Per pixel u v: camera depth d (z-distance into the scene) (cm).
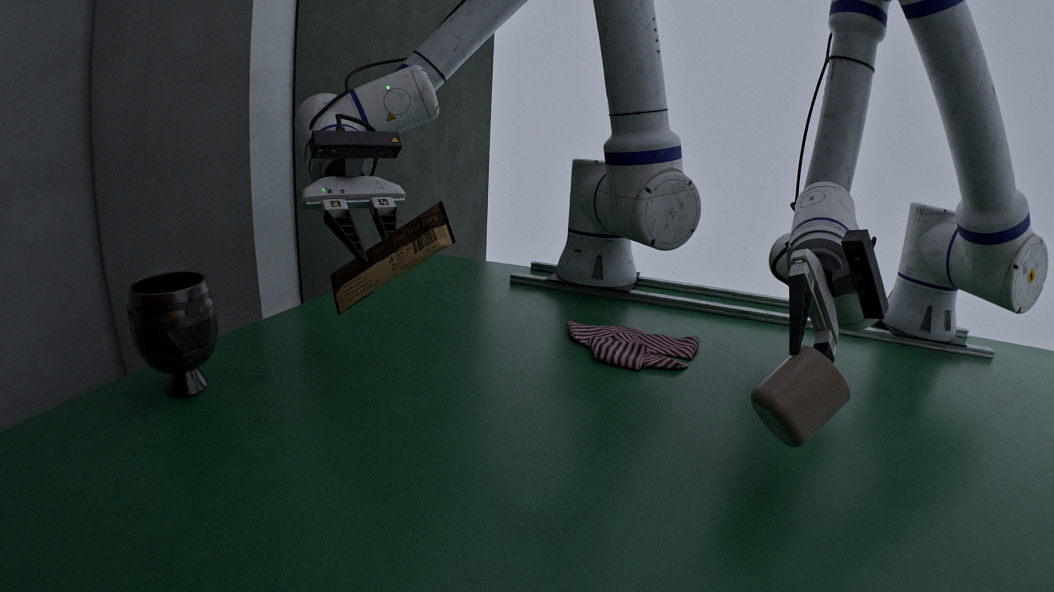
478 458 51.0
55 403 125.3
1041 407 55.4
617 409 62.3
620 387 68.3
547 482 47.5
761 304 110.6
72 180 123.9
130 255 128.6
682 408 62.7
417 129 151.4
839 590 31.2
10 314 107.5
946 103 57.7
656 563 36.7
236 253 103.8
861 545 35.7
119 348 150.8
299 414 56.5
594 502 44.6
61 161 118.3
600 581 35.0
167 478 41.1
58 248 122.9
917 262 84.1
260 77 91.7
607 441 55.0
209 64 93.3
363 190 63.6
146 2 99.1
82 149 125.1
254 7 84.7
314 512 40.5
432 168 164.2
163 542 32.9
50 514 31.4
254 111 92.6
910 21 55.4
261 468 45.5
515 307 101.0
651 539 39.5
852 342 87.2
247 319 108.2
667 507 43.7
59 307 125.7
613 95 85.6
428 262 135.5
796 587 32.4
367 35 119.5
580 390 67.2
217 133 97.1
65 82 112.1
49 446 40.6
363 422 56.3
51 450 40.1
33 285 115.2
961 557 31.0
